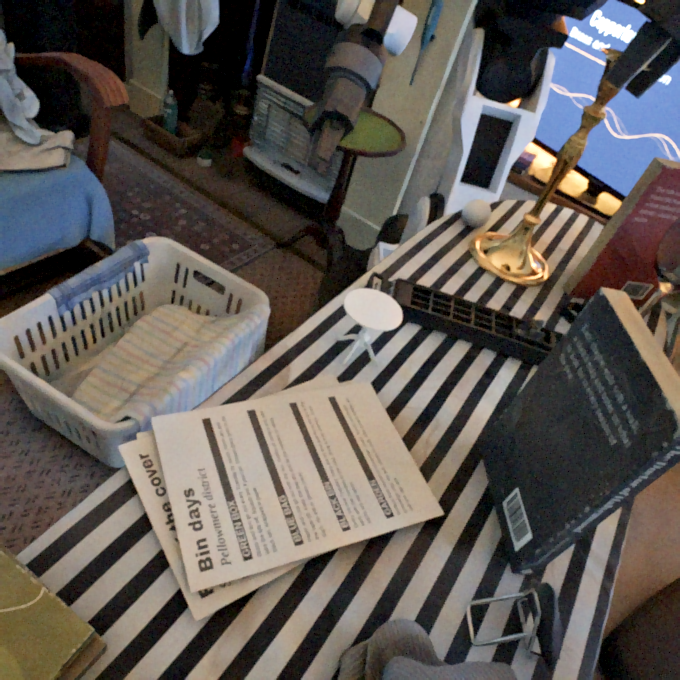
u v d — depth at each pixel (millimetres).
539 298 736
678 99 1387
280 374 528
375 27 801
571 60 1570
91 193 1464
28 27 1889
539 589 366
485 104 1056
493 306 696
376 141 1612
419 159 1831
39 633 311
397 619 367
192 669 339
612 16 1455
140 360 1329
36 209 1358
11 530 1106
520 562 427
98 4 2436
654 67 601
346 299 530
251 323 1334
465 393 572
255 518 406
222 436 449
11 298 1536
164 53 2222
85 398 1262
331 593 393
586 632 417
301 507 421
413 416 532
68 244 1470
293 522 412
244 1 2409
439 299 653
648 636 450
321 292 1618
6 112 1295
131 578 368
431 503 451
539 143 1715
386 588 405
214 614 365
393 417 524
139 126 2395
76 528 380
